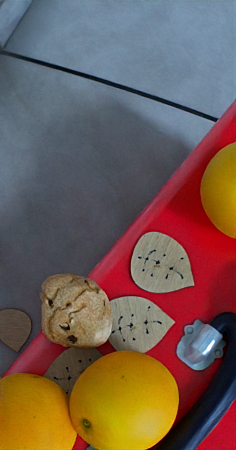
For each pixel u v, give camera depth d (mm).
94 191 552
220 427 311
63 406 274
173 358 325
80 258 533
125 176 556
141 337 326
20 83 588
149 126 571
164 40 603
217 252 343
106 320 308
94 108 578
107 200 549
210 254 342
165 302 334
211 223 348
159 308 330
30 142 568
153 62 594
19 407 261
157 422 261
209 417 293
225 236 345
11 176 557
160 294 336
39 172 558
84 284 312
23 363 326
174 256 339
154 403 261
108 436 256
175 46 600
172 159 560
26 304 521
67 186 553
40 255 534
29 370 323
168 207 351
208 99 580
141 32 606
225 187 294
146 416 258
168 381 275
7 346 509
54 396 275
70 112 577
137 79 588
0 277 528
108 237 538
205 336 315
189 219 349
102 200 549
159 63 594
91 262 532
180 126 571
